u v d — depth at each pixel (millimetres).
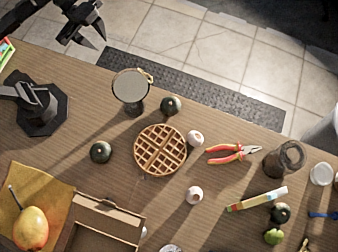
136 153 927
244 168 965
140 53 2132
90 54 2114
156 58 2122
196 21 2256
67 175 930
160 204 914
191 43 2181
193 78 2076
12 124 979
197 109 1028
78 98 1023
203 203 921
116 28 2201
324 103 2068
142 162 920
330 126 1486
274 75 2123
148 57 2123
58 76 1050
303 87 2103
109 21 2223
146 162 919
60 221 877
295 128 1988
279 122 1993
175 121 1010
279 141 1002
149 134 950
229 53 2167
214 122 1015
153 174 907
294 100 2062
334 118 1425
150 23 2229
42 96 932
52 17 2225
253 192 938
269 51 2195
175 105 976
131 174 942
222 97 2037
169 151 936
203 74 2095
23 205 886
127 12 2260
